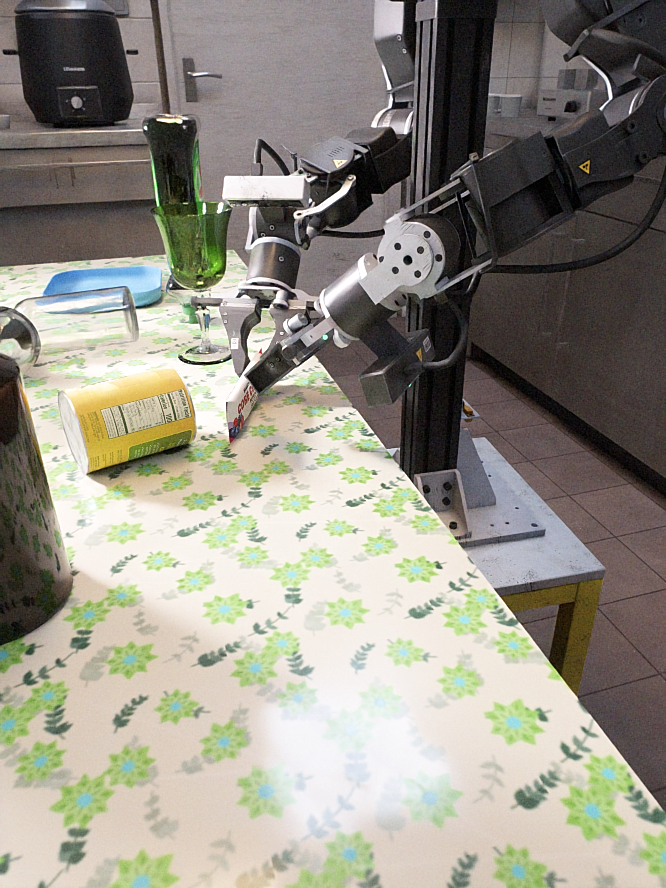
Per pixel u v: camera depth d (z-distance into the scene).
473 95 0.712
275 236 0.781
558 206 0.558
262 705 0.388
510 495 0.984
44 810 0.333
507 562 0.865
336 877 0.304
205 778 0.348
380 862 0.310
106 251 2.202
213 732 0.372
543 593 0.850
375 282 0.568
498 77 2.887
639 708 1.243
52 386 0.791
